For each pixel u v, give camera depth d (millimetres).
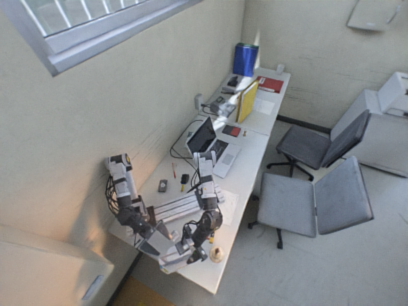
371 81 1815
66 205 711
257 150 1355
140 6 776
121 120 825
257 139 1427
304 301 1349
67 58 553
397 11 1338
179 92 1211
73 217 761
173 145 1382
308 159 1617
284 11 1702
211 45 1417
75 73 580
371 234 1645
